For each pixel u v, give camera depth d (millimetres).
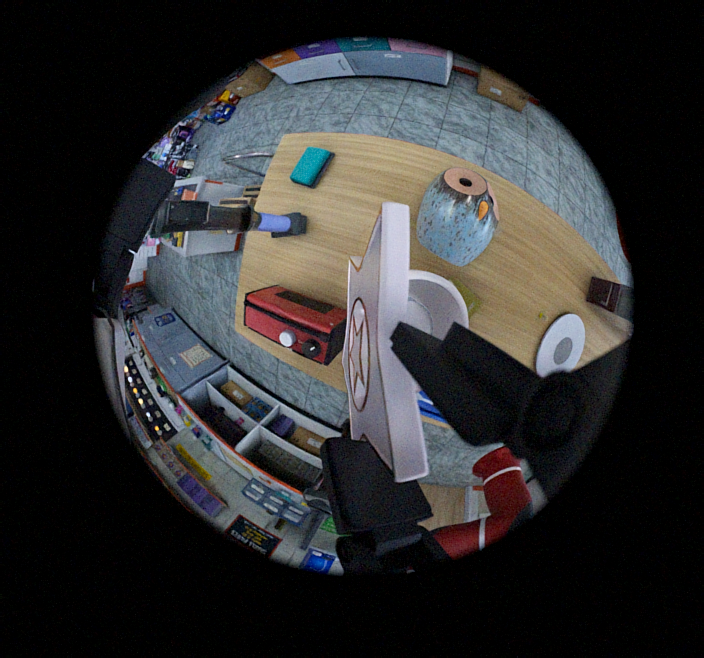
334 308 438
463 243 265
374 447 53
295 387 1772
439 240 278
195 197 889
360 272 88
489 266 360
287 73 793
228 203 1035
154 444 734
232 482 1045
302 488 1323
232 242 1480
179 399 1142
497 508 233
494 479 352
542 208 286
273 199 445
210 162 1517
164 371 1257
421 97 905
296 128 1215
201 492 675
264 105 1192
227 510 722
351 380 104
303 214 435
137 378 1240
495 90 578
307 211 431
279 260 476
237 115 1284
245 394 1836
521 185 923
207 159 1522
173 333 1782
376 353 59
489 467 414
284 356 538
